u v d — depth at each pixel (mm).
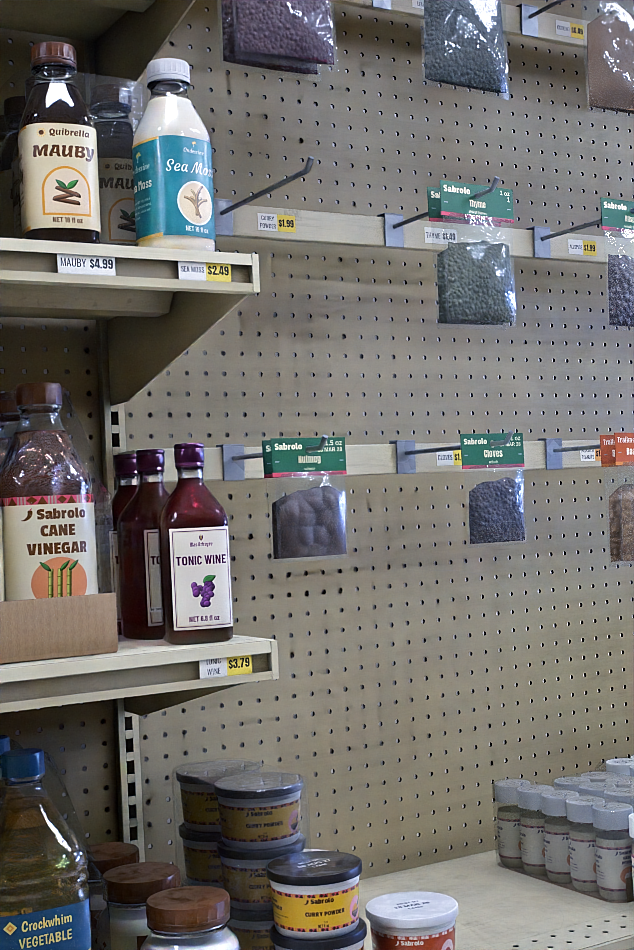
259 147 1646
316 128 1691
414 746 1717
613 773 1712
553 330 1879
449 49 1484
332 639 1661
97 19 1456
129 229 1257
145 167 1197
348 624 1675
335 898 1239
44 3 1404
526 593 1833
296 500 1350
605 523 1910
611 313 1594
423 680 1730
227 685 1266
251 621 1603
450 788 1742
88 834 1543
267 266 1642
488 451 1485
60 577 1119
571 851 1559
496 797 1676
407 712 1714
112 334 1500
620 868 1503
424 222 1678
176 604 1174
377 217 1642
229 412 1604
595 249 1827
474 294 1482
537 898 1533
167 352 1368
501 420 1821
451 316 1469
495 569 1801
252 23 1357
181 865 1434
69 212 1134
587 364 1908
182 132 1193
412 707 1718
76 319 1509
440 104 1870
